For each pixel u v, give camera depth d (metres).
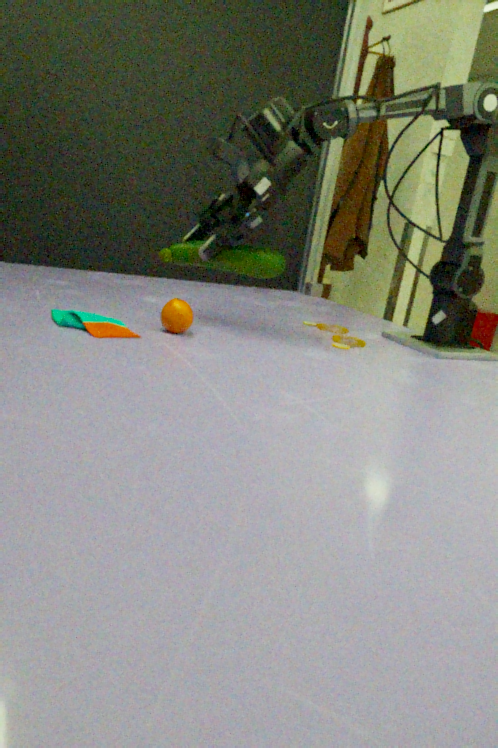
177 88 1.273
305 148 0.853
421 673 0.236
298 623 0.254
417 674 0.236
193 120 1.311
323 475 0.414
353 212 2.053
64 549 0.280
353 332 1.057
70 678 0.206
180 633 0.237
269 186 0.820
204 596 0.262
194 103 1.300
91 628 0.232
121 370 0.589
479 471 0.470
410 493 0.407
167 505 0.337
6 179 1.185
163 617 0.245
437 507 0.392
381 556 0.320
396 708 0.217
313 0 1.341
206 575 0.278
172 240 1.383
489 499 0.419
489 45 3.974
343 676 0.228
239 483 0.380
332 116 0.820
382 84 1.971
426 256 2.710
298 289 1.573
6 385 0.492
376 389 0.678
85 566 0.270
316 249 1.535
